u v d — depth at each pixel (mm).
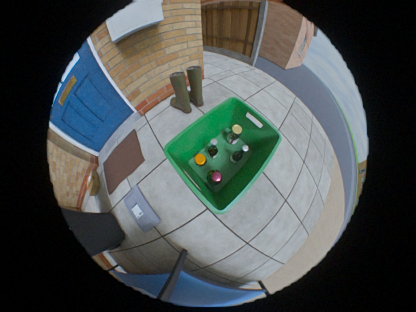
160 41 341
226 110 512
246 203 508
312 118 798
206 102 821
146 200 515
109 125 637
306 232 265
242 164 603
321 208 323
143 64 425
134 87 524
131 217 442
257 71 1159
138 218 420
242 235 415
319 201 376
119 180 548
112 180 544
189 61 678
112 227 280
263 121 416
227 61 1282
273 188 529
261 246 345
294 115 786
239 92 882
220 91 884
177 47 474
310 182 493
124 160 622
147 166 611
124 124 775
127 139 695
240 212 488
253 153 621
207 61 1272
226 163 610
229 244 391
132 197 479
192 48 557
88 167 441
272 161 604
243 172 471
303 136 679
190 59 660
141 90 598
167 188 556
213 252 365
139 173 589
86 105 264
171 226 452
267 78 1079
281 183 536
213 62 1245
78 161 278
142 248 320
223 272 246
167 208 503
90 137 459
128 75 403
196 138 492
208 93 872
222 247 383
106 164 598
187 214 492
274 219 433
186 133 399
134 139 691
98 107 408
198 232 440
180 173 325
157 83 666
